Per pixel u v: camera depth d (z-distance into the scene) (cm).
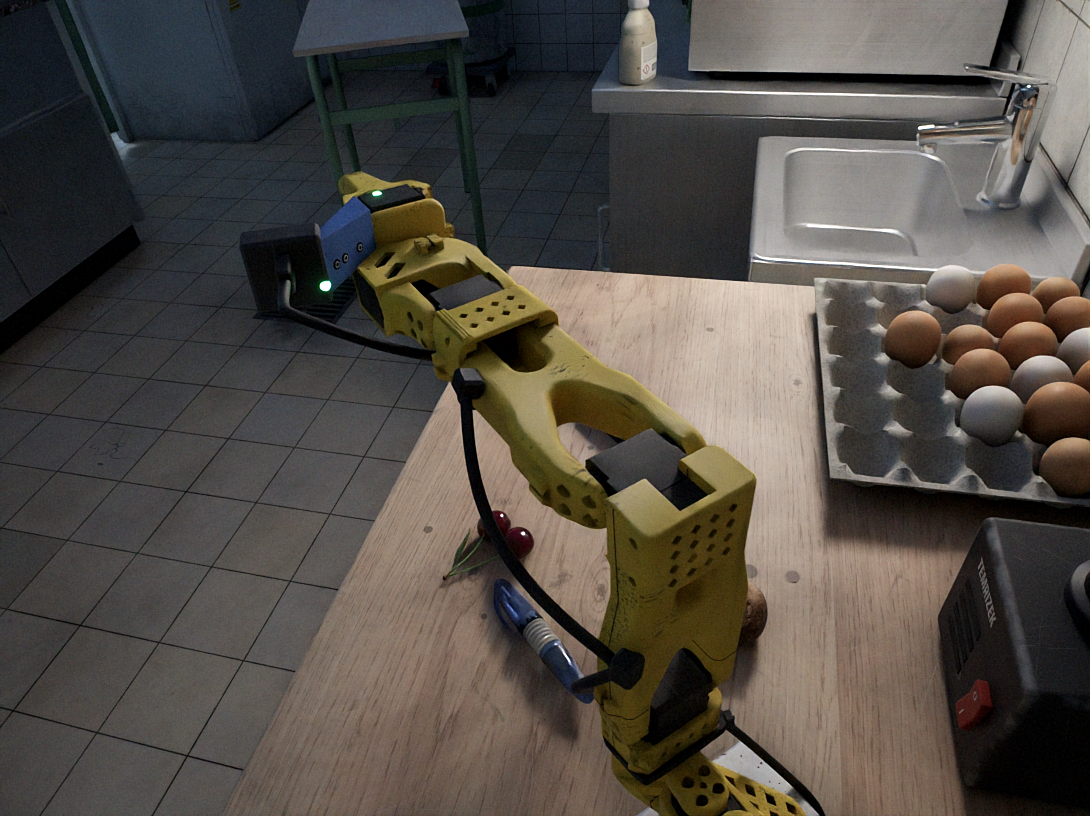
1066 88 92.8
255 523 179.5
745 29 119.7
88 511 186.1
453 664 51.3
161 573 169.7
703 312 81.3
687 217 137.5
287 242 34.5
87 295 268.4
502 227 286.3
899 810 42.3
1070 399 56.7
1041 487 55.5
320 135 374.6
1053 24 98.8
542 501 28.5
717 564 27.6
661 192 135.6
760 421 67.7
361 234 38.2
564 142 346.4
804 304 81.3
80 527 182.1
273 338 239.2
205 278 271.8
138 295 265.8
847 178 116.0
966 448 59.0
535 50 422.6
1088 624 37.5
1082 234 81.1
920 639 50.3
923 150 95.5
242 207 316.0
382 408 209.1
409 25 224.1
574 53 418.6
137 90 370.6
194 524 180.5
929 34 113.9
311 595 162.6
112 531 180.5
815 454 64.1
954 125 92.7
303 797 45.1
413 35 215.0
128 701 146.0
